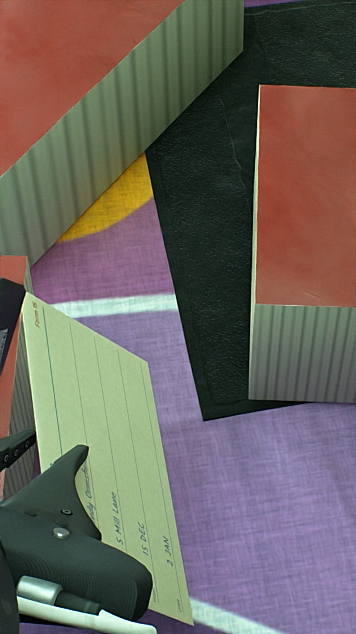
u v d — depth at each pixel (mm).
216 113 858
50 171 759
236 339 770
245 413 747
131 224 816
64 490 535
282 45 890
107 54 763
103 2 785
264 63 881
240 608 688
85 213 820
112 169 819
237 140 847
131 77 780
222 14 834
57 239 807
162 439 739
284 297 675
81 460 584
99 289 791
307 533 709
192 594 692
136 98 798
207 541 707
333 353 707
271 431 741
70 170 777
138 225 815
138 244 808
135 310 783
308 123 735
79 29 774
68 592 468
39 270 799
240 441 738
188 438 739
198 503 719
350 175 716
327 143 728
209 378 756
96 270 798
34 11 783
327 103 743
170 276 796
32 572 469
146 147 842
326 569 698
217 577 697
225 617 685
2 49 767
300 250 690
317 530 710
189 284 790
